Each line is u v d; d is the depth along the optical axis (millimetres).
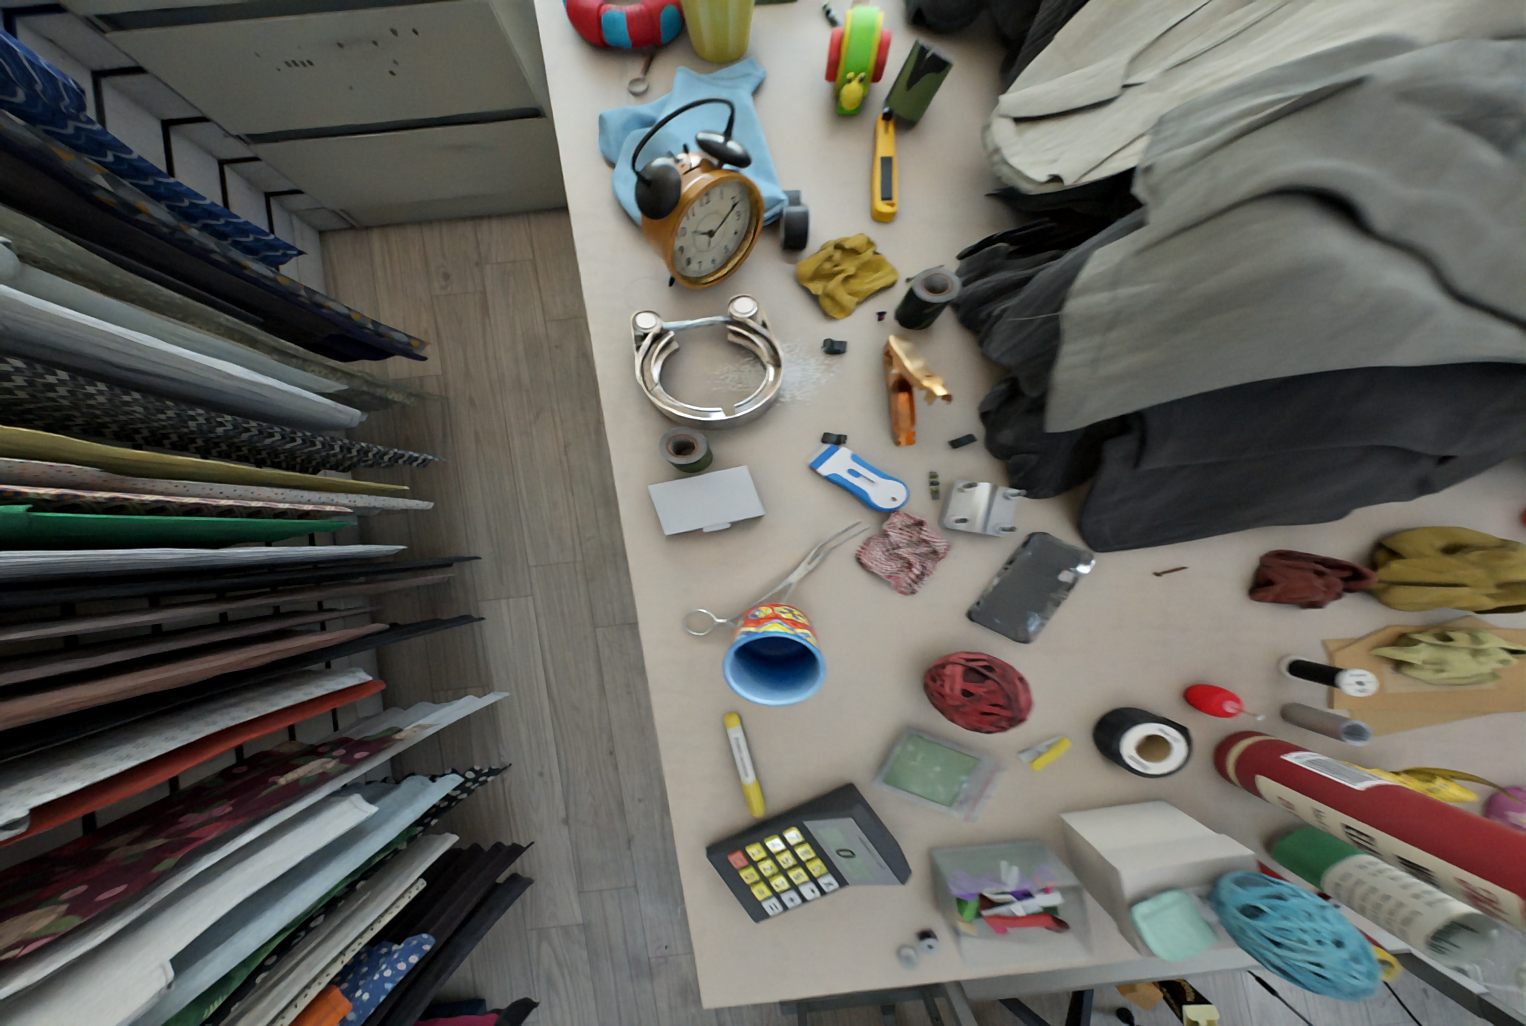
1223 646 411
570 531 1243
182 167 970
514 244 1288
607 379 422
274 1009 587
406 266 1283
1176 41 308
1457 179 201
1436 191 203
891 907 397
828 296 422
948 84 440
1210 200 222
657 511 392
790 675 344
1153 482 359
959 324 427
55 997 425
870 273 429
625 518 415
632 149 398
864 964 395
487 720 1214
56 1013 414
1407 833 286
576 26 423
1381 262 211
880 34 380
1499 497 420
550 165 1125
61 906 440
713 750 404
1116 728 387
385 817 811
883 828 383
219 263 683
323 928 676
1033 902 364
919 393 423
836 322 426
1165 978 804
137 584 517
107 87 866
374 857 744
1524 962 1191
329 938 693
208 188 1014
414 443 1255
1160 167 249
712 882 398
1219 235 221
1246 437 314
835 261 422
